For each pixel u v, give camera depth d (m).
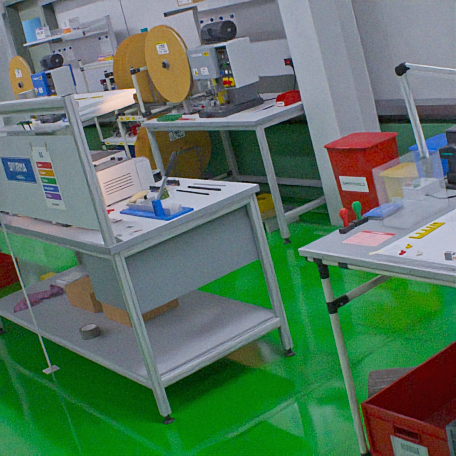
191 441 3.787
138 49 7.185
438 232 2.716
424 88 5.754
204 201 4.092
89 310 5.057
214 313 4.547
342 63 5.955
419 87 5.787
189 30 7.703
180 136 7.480
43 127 8.681
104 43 8.618
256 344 4.603
